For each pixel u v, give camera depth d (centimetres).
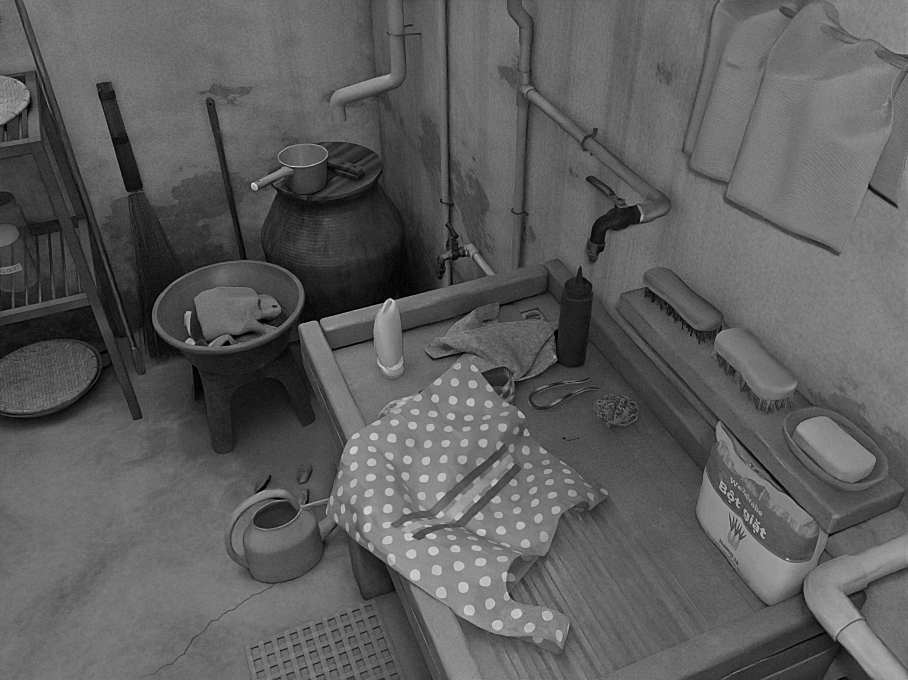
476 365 147.3
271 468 232.4
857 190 81.0
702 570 118.3
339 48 250.4
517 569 117.9
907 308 91.2
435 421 133.7
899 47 83.9
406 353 155.5
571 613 112.6
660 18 118.6
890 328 94.1
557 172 160.8
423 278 269.1
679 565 119.0
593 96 141.0
